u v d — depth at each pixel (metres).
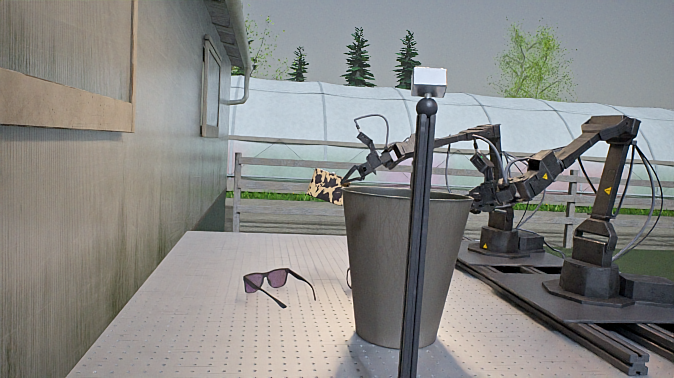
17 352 0.940
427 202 0.629
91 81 1.184
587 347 1.013
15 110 0.814
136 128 1.727
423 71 0.617
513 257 1.635
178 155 2.589
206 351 0.899
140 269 1.879
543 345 1.021
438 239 0.927
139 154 1.784
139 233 1.838
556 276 1.425
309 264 1.586
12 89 0.801
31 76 0.866
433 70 0.617
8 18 0.797
